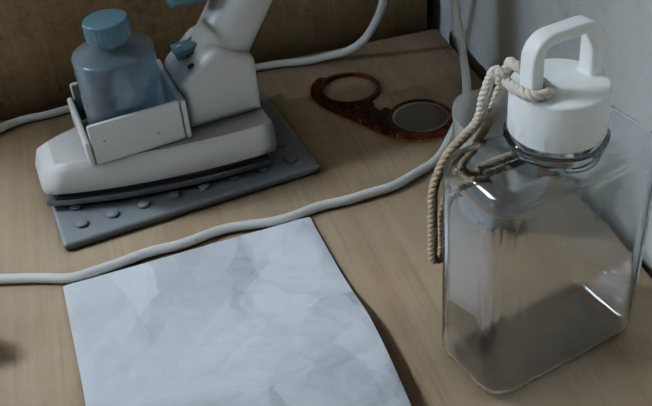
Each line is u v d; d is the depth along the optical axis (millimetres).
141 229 556
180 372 456
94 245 547
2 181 609
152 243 545
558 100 356
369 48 716
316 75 688
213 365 453
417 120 630
